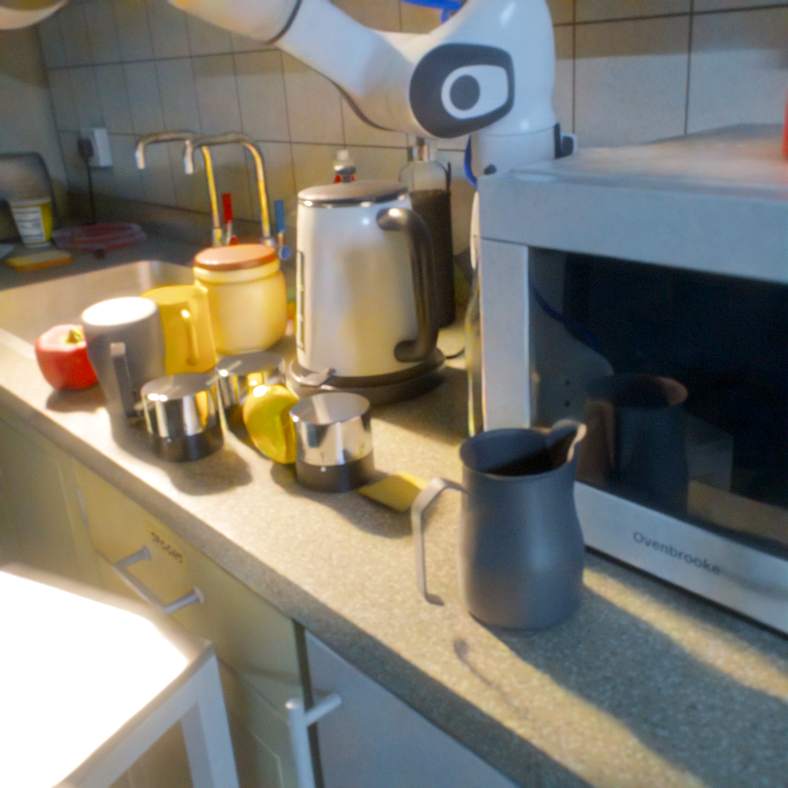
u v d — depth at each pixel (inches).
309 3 32.07
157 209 74.79
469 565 21.66
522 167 23.92
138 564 37.28
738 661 20.16
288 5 30.84
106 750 26.22
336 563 25.15
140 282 66.70
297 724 24.83
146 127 72.84
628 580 23.44
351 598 23.48
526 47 32.35
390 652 21.53
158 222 75.36
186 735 31.07
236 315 42.47
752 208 17.79
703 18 34.75
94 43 75.58
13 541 54.27
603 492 23.16
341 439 28.48
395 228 33.71
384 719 24.23
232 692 33.25
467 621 22.21
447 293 45.15
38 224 74.38
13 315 60.91
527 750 18.42
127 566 35.34
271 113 58.81
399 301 35.76
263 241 58.38
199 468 31.69
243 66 59.69
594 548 25.03
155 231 76.31
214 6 26.99
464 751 21.65
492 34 31.79
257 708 31.80
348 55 33.92
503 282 23.63
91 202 80.00
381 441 32.89
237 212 65.80
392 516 27.50
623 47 37.76
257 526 27.45
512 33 32.02
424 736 22.85
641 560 22.78
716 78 35.06
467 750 21.58
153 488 30.57
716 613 21.87
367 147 52.38
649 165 22.72
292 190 59.55
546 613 21.37
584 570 24.02
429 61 30.84
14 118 84.92
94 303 64.63
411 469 30.52
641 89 37.69
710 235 18.66
